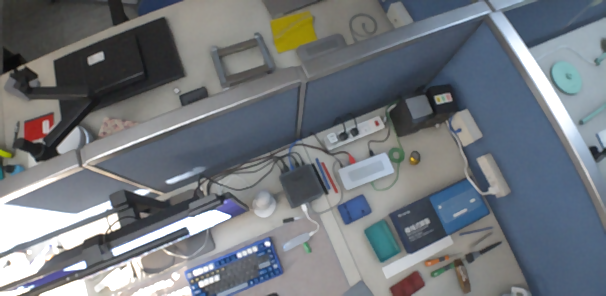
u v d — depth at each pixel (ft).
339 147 4.065
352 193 3.911
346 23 4.640
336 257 3.681
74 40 7.408
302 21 4.552
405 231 3.629
